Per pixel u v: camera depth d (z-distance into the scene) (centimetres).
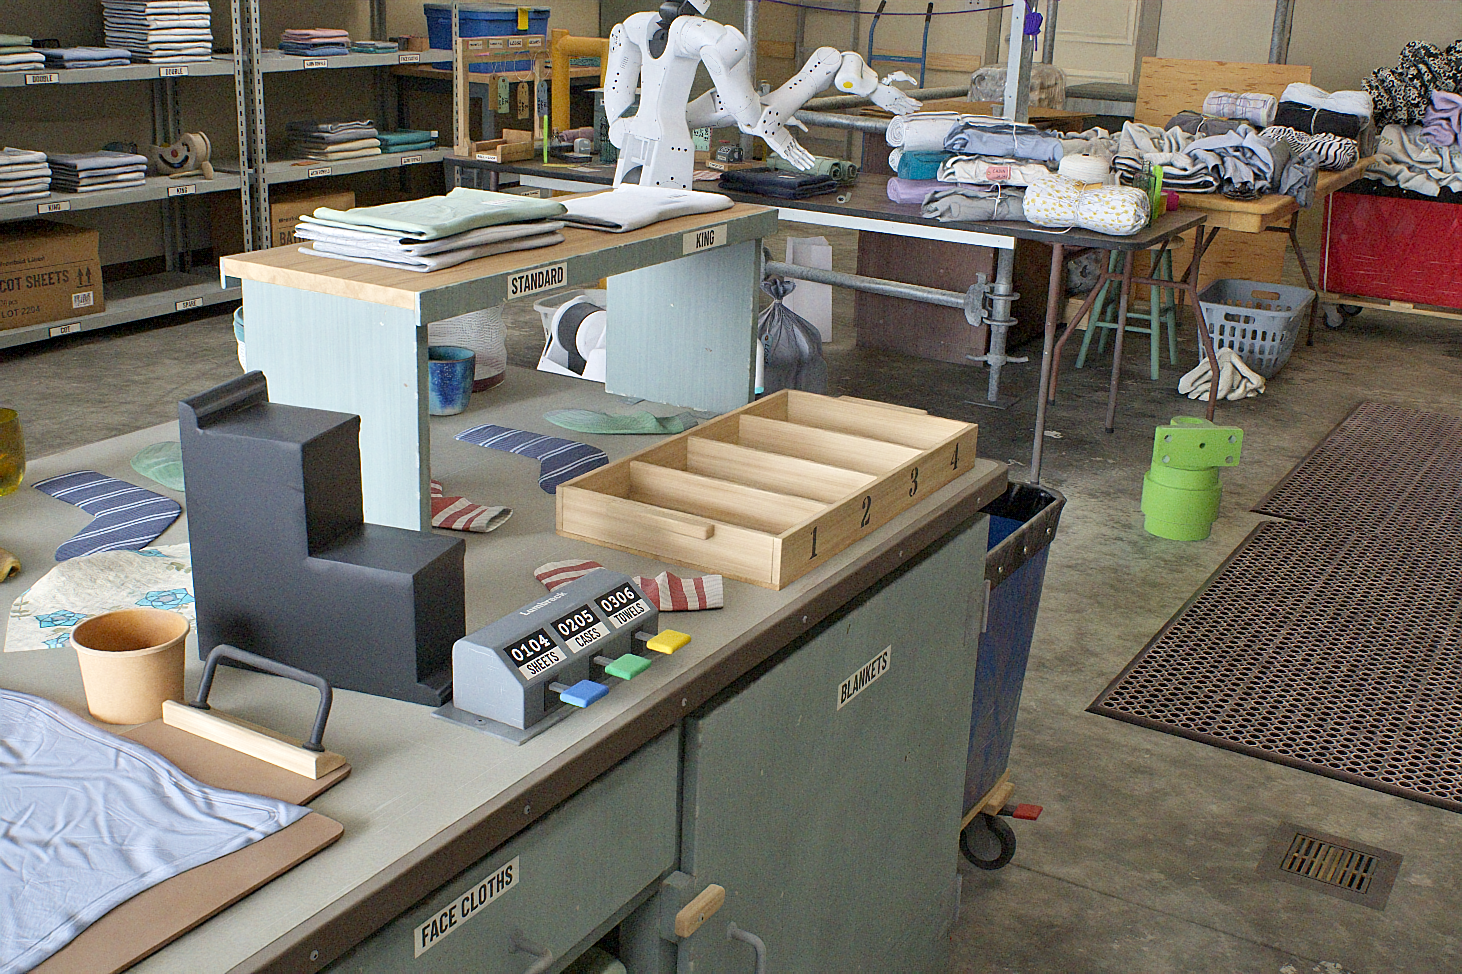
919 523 179.7
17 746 121.4
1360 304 679.0
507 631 131.0
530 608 135.7
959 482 194.0
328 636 133.3
